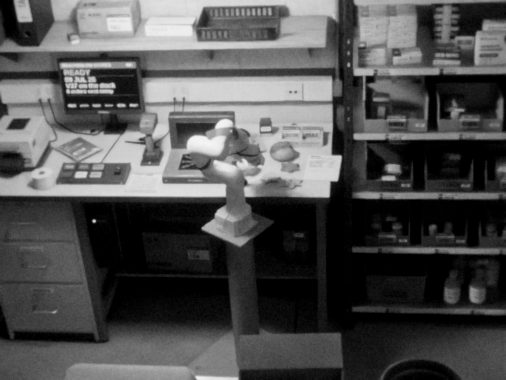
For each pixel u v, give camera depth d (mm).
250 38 3742
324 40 3714
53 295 4202
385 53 3538
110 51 4159
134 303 4594
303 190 3748
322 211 3790
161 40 3821
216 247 4499
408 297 4230
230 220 3619
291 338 2739
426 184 3842
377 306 4245
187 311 4515
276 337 2745
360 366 4112
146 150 4023
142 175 3930
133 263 4538
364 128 3720
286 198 3720
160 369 2452
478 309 4184
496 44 3464
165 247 4380
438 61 3542
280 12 3965
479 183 3890
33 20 3780
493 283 4295
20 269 4133
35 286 4182
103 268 4422
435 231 4017
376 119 3753
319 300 4067
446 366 2571
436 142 4193
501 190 3819
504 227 3984
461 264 4338
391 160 4026
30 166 3994
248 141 3545
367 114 3849
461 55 3602
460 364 4083
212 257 4405
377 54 3545
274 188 3775
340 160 3930
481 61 3508
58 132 4315
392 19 3632
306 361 2688
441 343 4206
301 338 2737
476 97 3809
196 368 4150
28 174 3999
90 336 4358
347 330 4322
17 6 3751
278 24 3875
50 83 4228
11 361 4286
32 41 3836
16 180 3962
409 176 3965
